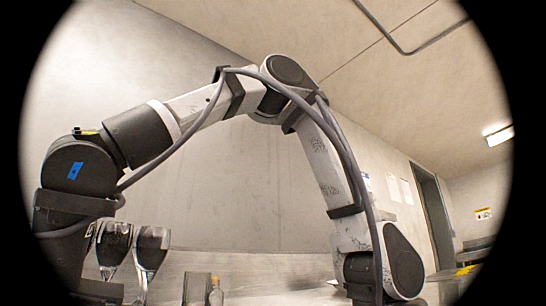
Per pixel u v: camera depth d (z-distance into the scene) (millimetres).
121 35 813
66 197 142
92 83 679
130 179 181
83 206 149
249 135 1033
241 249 786
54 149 144
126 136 182
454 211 3063
